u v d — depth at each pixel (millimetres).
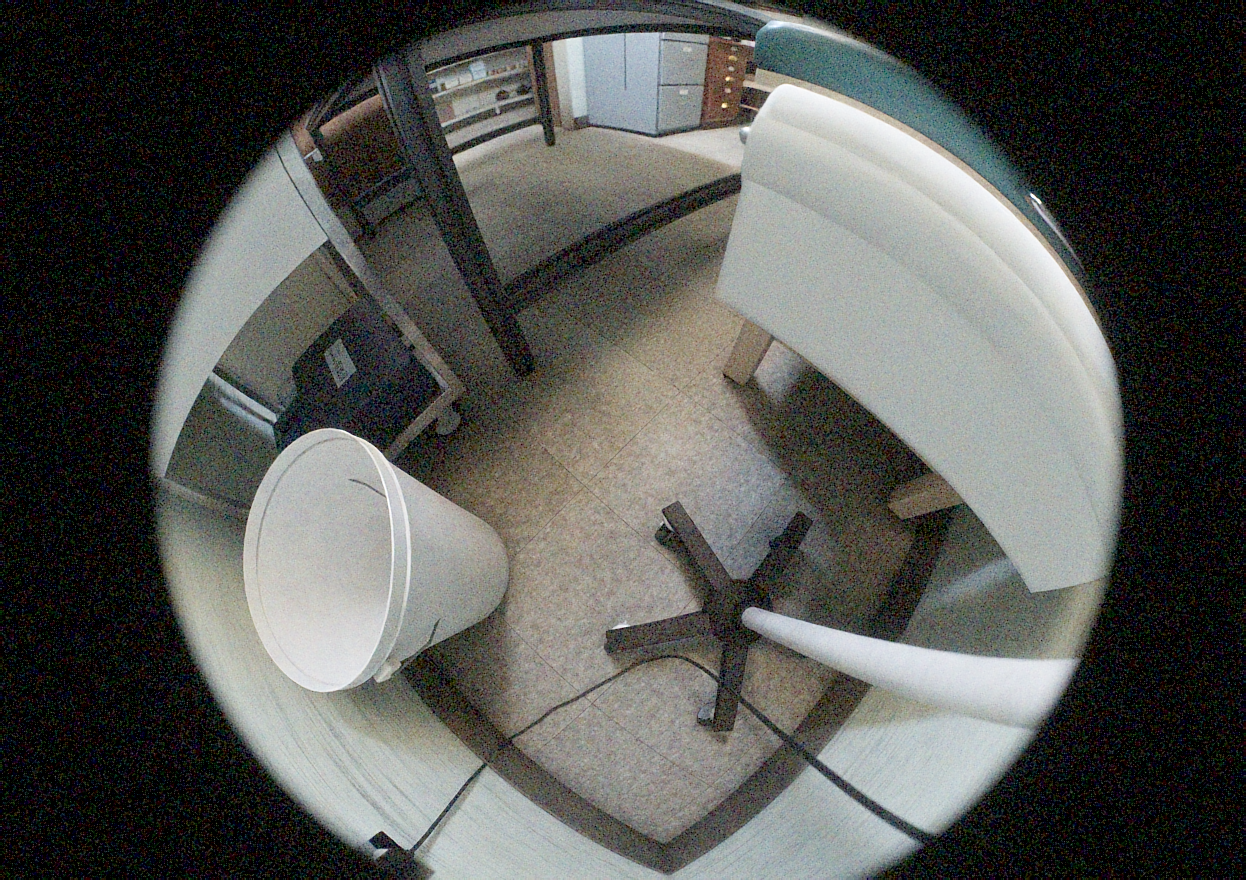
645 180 1091
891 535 591
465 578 376
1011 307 93
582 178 1106
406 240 984
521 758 425
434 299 829
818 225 160
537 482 632
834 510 613
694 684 502
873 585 555
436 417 578
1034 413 115
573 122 1387
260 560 239
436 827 180
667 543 593
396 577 228
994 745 115
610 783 427
